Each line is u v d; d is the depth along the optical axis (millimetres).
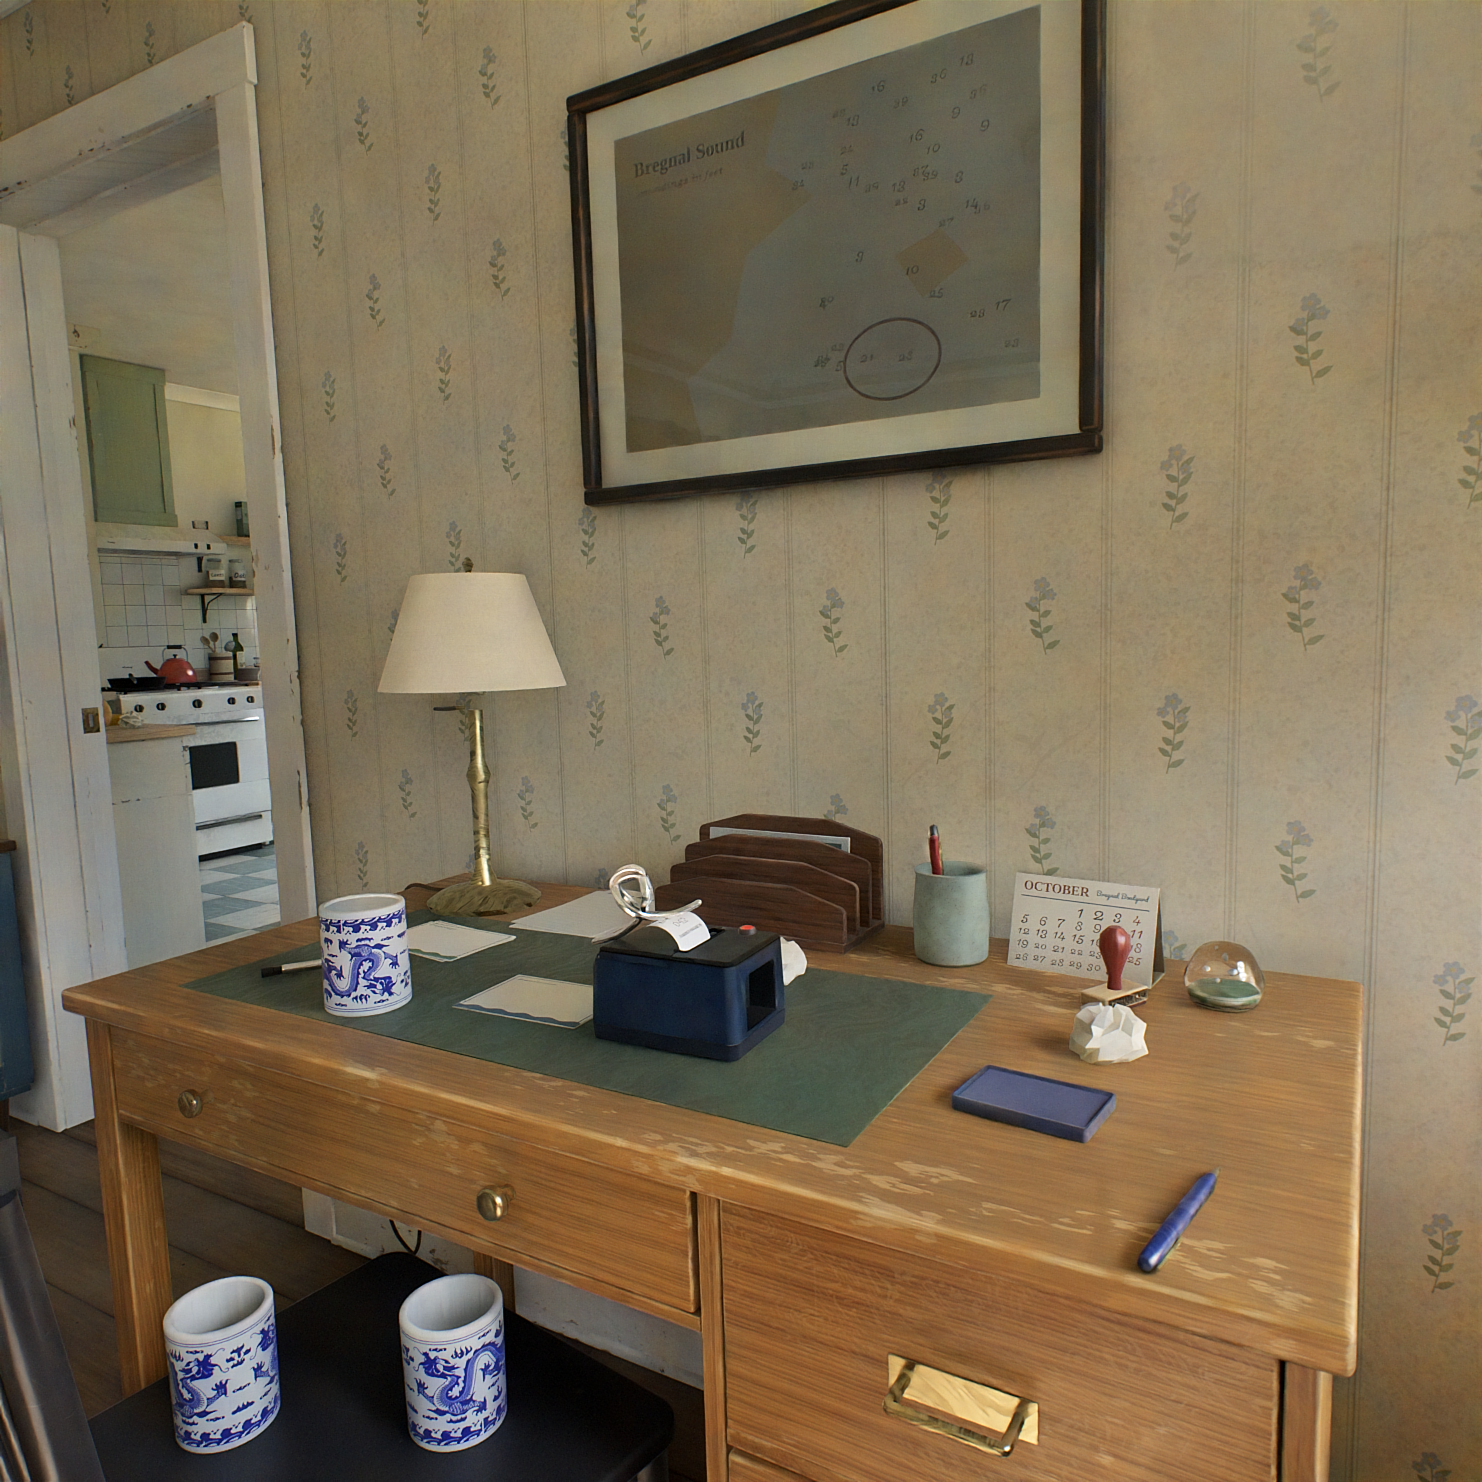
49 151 2073
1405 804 1067
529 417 1572
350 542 1794
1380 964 1093
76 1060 2511
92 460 5291
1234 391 1103
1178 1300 589
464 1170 894
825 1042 951
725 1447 790
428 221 1629
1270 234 1071
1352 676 1077
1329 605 1081
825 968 1161
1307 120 1044
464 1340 869
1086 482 1186
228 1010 1084
